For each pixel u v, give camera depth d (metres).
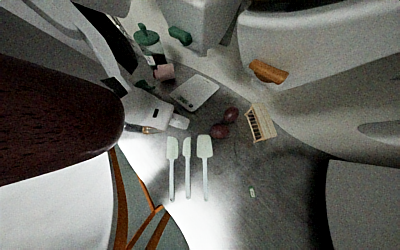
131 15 0.555
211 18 0.152
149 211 0.935
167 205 0.274
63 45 0.090
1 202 0.364
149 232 0.878
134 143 0.361
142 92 0.169
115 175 0.385
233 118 0.359
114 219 0.320
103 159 0.396
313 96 0.247
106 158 0.397
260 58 0.132
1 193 0.373
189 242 0.242
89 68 0.091
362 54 0.099
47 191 0.363
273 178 0.304
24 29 0.080
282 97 0.295
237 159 0.339
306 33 0.096
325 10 0.091
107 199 0.337
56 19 0.052
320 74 0.114
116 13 0.071
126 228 0.338
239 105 0.432
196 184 0.307
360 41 0.094
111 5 0.065
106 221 0.316
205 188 0.294
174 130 0.384
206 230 0.249
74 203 0.342
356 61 0.102
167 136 0.375
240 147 0.357
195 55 0.278
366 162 0.320
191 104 0.407
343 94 0.230
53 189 0.363
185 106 0.407
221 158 0.342
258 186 0.296
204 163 0.326
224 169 0.327
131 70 0.174
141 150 0.350
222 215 0.263
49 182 0.373
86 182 0.363
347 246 0.243
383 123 0.175
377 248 0.233
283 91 0.279
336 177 0.291
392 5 0.085
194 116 0.408
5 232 0.337
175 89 0.446
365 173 0.279
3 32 0.075
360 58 0.100
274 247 0.246
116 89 0.069
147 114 0.187
